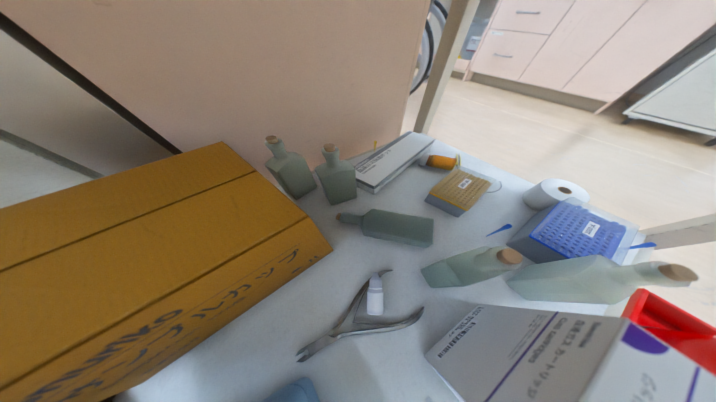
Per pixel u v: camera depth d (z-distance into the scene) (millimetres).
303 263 291
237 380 232
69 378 137
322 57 365
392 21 386
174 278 143
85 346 125
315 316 279
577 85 1171
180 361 244
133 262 151
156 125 307
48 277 143
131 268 148
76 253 156
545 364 133
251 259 181
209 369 239
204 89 305
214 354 249
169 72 269
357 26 357
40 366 115
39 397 132
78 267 148
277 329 268
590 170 821
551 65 1199
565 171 815
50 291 136
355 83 449
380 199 437
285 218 182
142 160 331
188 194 202
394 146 515
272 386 229
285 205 193
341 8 322
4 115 221
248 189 208
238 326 270
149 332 160
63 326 122
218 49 279
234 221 179
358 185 451
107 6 206
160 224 176
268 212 187
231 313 250
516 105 1293
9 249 158
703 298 477
